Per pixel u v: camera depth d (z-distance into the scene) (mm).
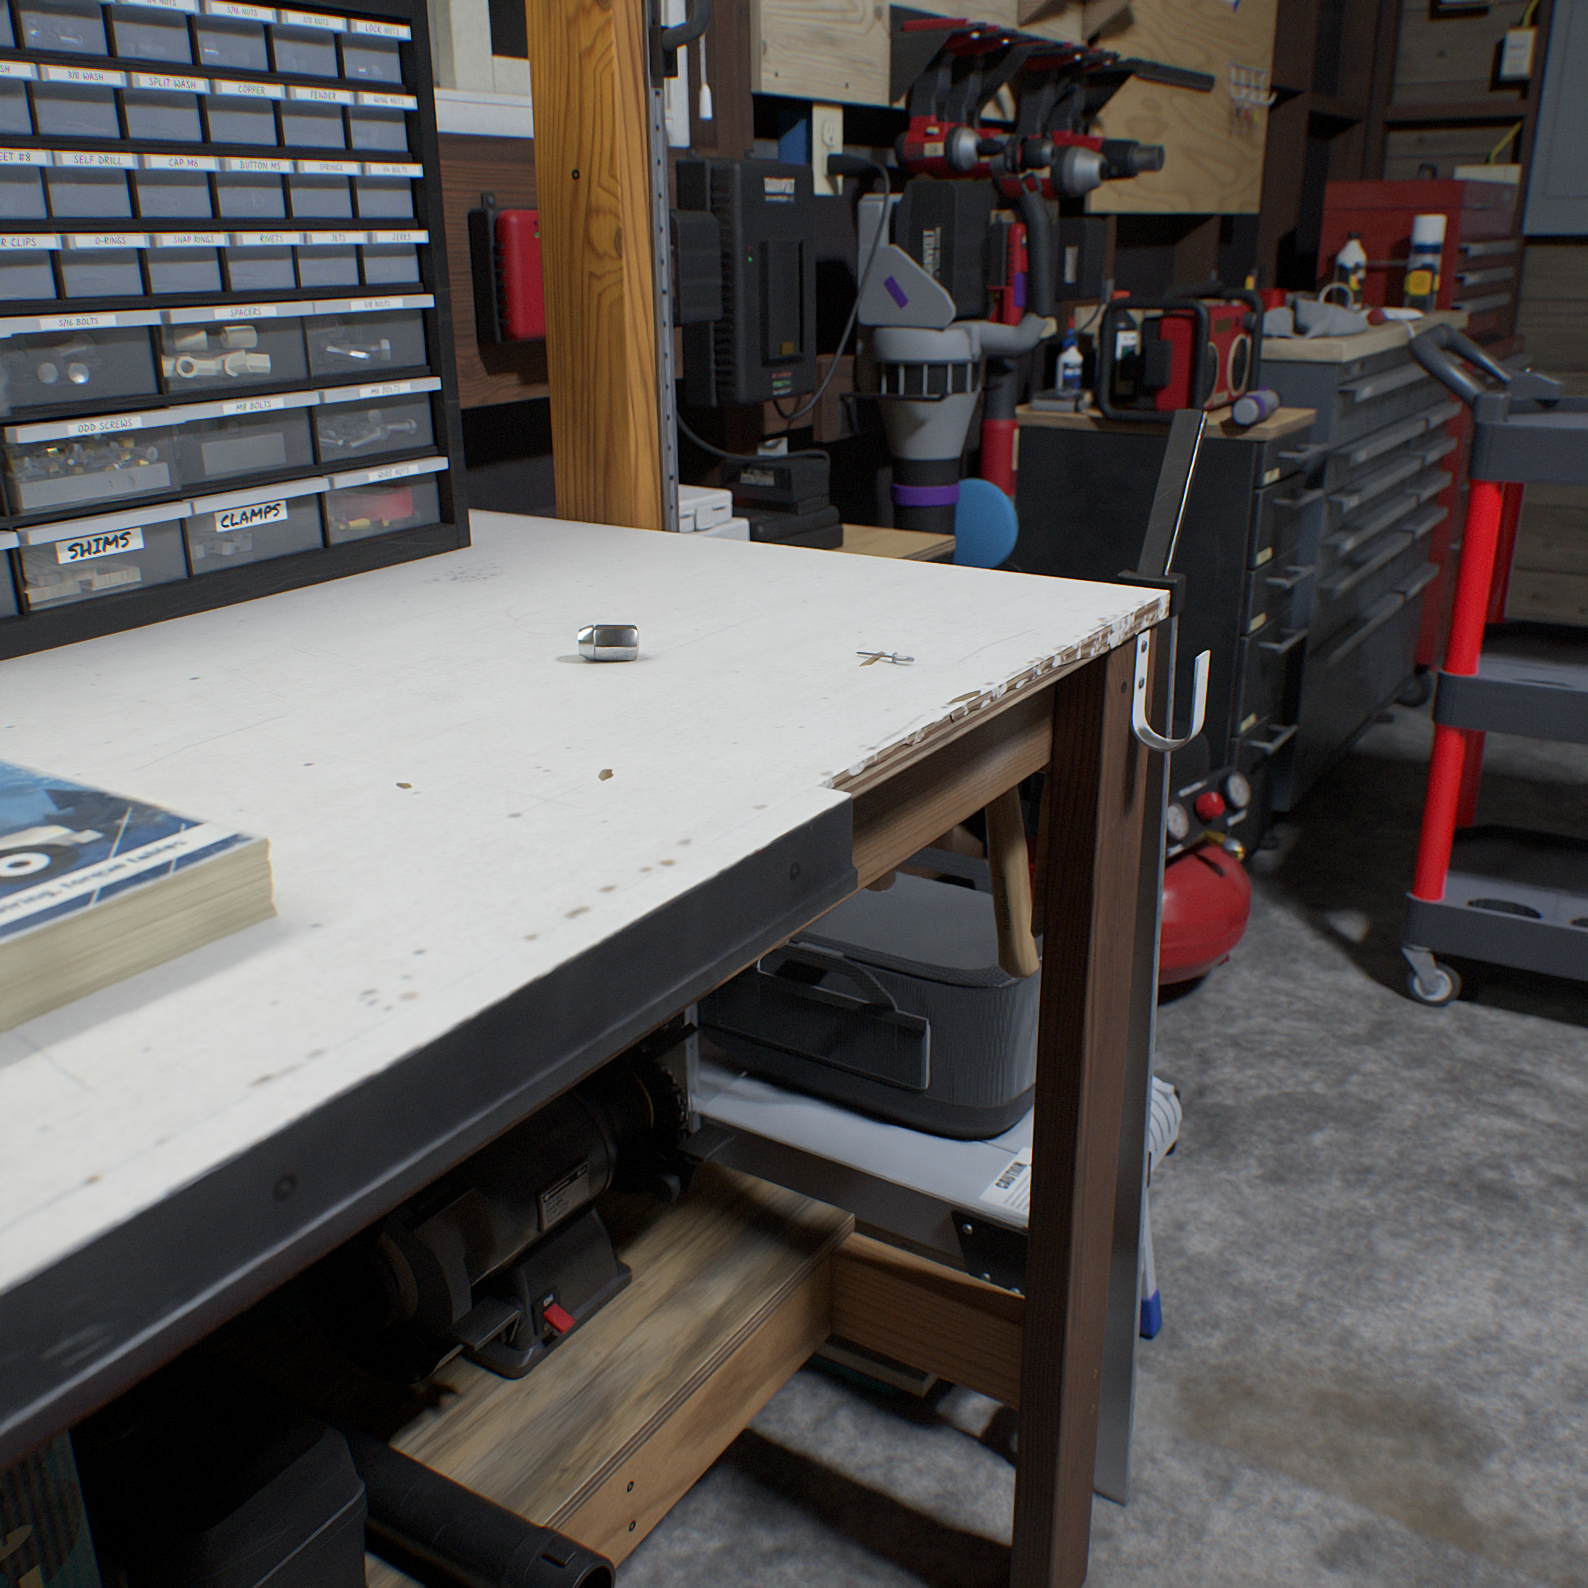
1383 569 3219
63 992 503
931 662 894
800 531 1905
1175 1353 1647
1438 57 4196
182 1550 888
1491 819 3107
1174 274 3446
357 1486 980
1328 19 4078
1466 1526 1425
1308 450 2480
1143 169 2472
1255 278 3293
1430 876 2296
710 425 1991
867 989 1470
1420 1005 2373
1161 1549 1403
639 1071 1316
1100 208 2814
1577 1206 1885
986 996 1448
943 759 909
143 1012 501
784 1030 1561
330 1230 458
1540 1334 1669
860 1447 1524
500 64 1610
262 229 1031
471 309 1547
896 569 1138
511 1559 979
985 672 873
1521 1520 1431
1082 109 2659
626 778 710
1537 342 4268
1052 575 2667
